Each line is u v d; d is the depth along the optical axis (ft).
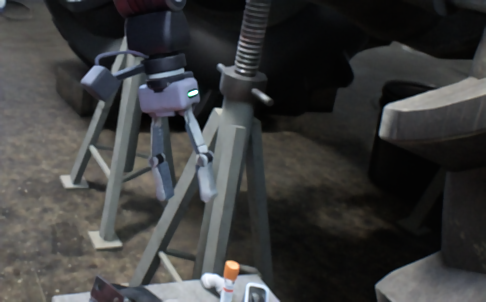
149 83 2.109
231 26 9.052
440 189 6.901
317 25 9.034
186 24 2.138
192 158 4.857
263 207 4.808
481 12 4.472
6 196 6.699
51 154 7.718
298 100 9.207
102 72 1.935
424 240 6.944
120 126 6.130
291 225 6.858
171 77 2.080
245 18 4.358
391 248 6.700
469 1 4.545
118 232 6.315
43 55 11.301
